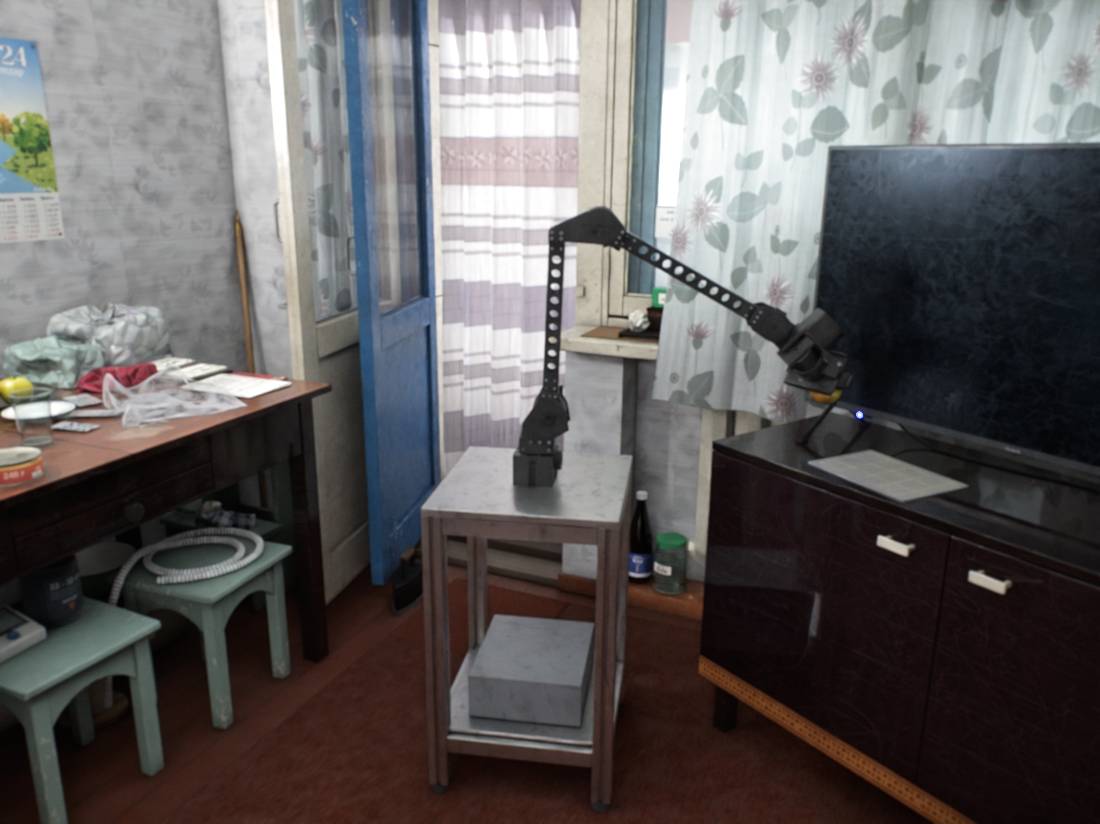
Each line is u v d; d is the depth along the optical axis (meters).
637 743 2.066
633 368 2.640
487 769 1.973
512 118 2.888
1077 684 1.386
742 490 1.896
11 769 1.972
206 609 2.026
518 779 1.942
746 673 1.973
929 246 1.743
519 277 3.022
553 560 2.949
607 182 2.554
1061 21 1.798
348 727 2.113
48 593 1.827
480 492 1.806
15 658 1.742
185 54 2.704
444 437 3.225
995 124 1.951
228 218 2.940
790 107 2.046
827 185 1.909
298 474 2.248
